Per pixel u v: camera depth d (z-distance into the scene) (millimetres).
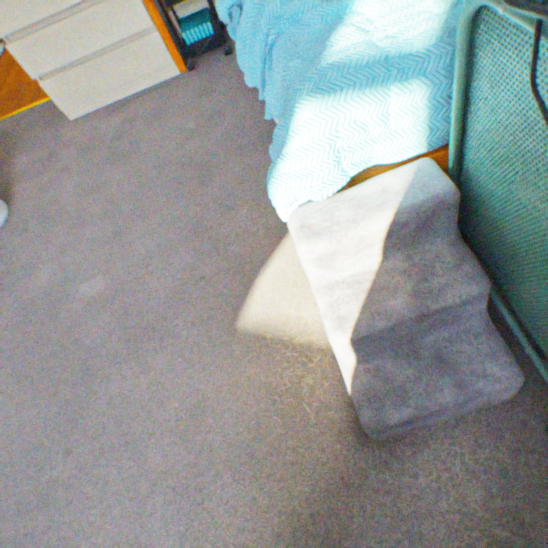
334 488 857
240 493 905
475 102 670
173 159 1747
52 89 2121
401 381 833
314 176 820
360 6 874
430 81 766
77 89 2148
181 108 1986
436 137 844
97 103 2245
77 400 1177
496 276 837
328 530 817
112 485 1001
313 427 942
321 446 913
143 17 1937
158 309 1285
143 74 2161
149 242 1482
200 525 891
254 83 1141
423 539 765
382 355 875
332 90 770
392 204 794
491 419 845
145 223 1552
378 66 760
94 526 957
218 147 1700
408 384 826
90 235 1612
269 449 942
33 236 1727
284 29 925
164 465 992
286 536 832
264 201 1427
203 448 988
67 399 1189
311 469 891
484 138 686
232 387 1059
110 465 1033
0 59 3374
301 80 809
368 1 868
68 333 1340
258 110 1773
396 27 820
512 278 768
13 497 1061
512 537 730
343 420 931
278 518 855
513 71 543
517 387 786
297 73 839
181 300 1279
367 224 789
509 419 836
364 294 836
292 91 833
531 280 733
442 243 845
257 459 937
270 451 939
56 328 1370
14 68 3132
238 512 884
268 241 1314
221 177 1577
